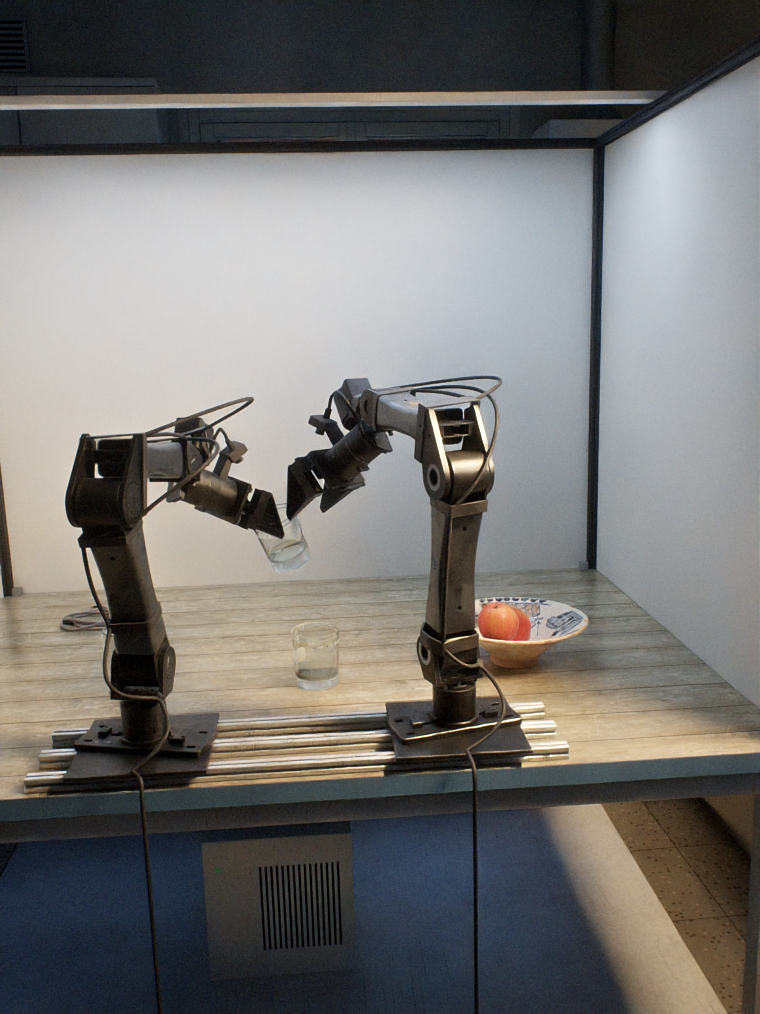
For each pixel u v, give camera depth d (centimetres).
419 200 211.0
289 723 142.2
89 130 257.2
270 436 218.8
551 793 132.4
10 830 126.9
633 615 193.9
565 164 212.0
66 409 213.8
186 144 202.8
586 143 210.0
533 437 224.0
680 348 172.0
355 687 159.8
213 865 167.6
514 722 136.9
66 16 278.1
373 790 129.0
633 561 202.5
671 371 176.7
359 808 130.4
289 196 208.6
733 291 149.6
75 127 256.6
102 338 211.3
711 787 134.3
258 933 171.0
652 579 191.4
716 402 157.6
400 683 161.0
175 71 284.1
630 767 131.5
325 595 213.7
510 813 227.3
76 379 212.7
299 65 287.4
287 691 158.8
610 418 214.0
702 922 221.0
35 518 218.2
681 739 137.2
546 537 229.2
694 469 167.9
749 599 148.5
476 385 220.4
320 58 287.6
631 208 194.6
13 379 211.5
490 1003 164.7
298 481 154.7
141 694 132.0
